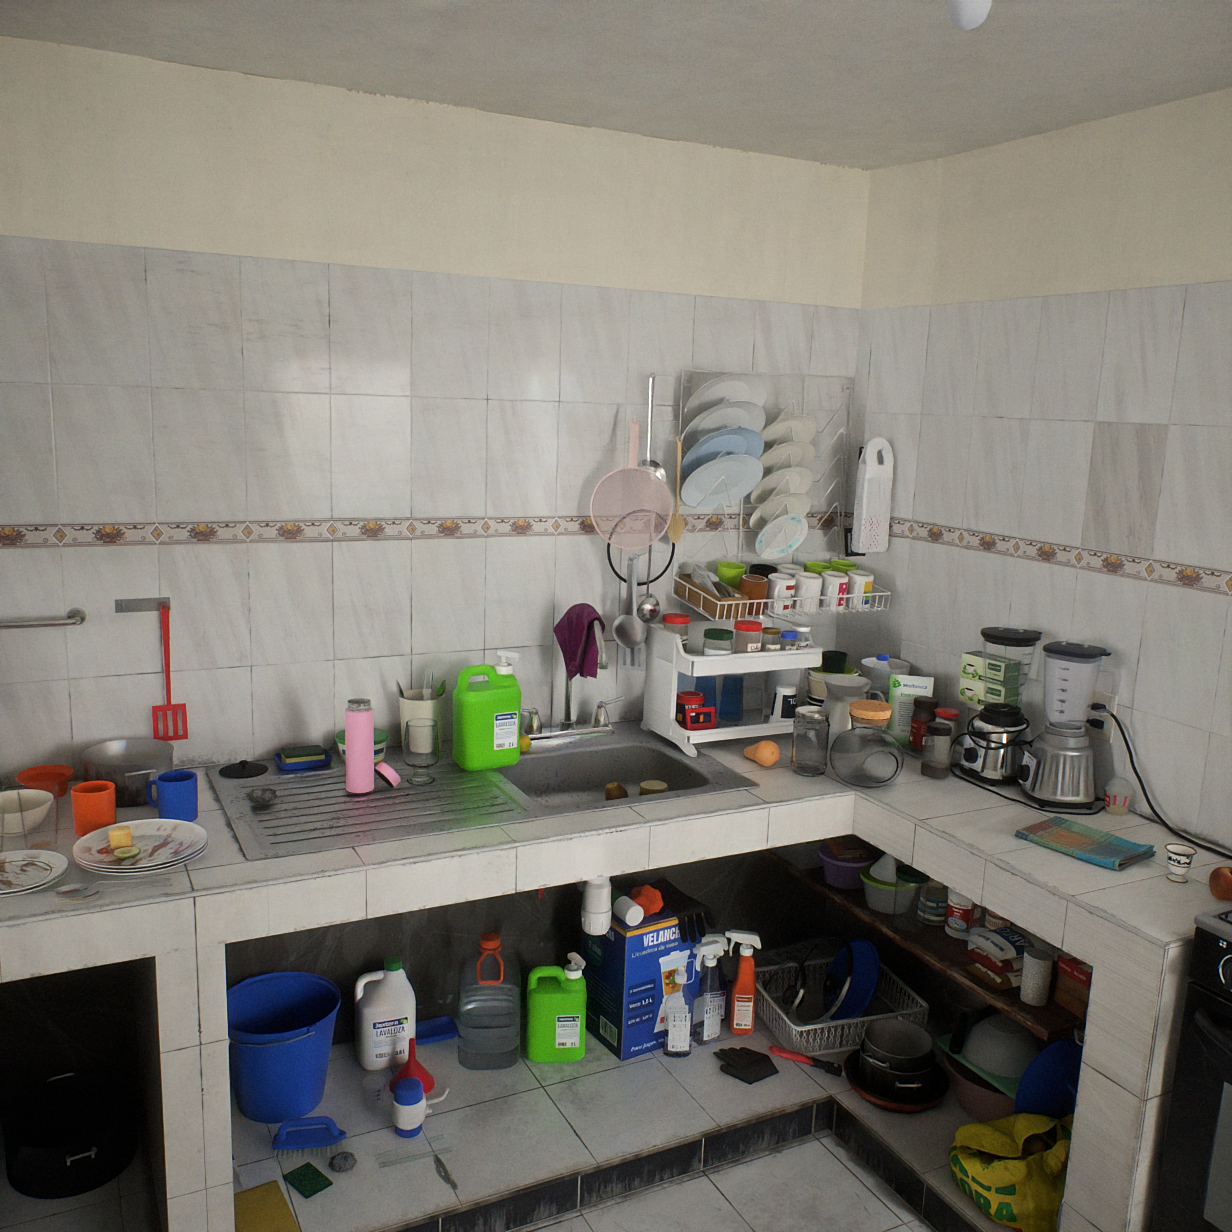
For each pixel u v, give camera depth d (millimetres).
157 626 2632
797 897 3682
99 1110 2672
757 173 3113
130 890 2054
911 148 2986
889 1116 2814
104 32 2243
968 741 2851
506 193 2808
